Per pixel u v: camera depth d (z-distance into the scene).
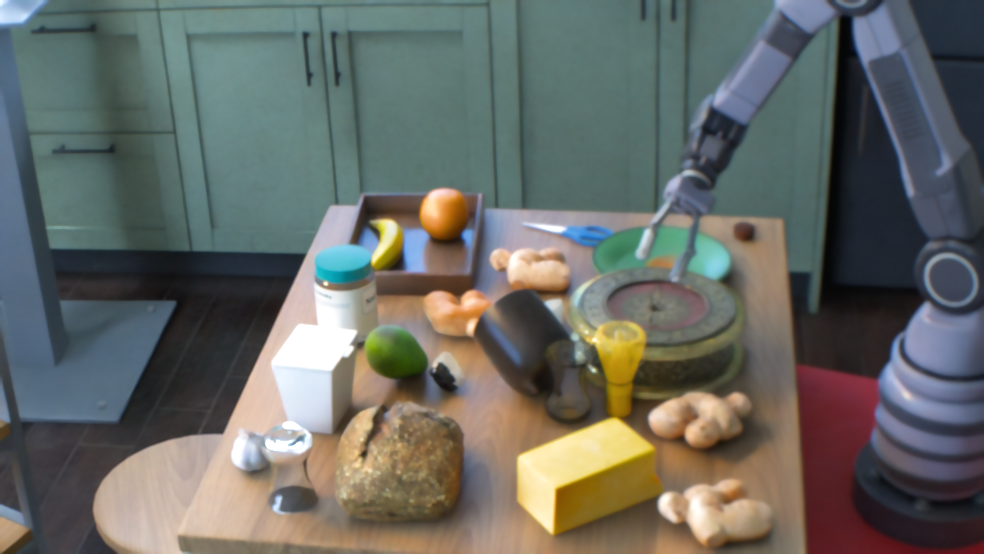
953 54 3.100
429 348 2.060
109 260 4.018
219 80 3.577
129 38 3.579
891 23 1.616
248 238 3.783
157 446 2.495
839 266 3.448
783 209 3.357
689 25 3.191
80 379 3.582
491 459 1.835
